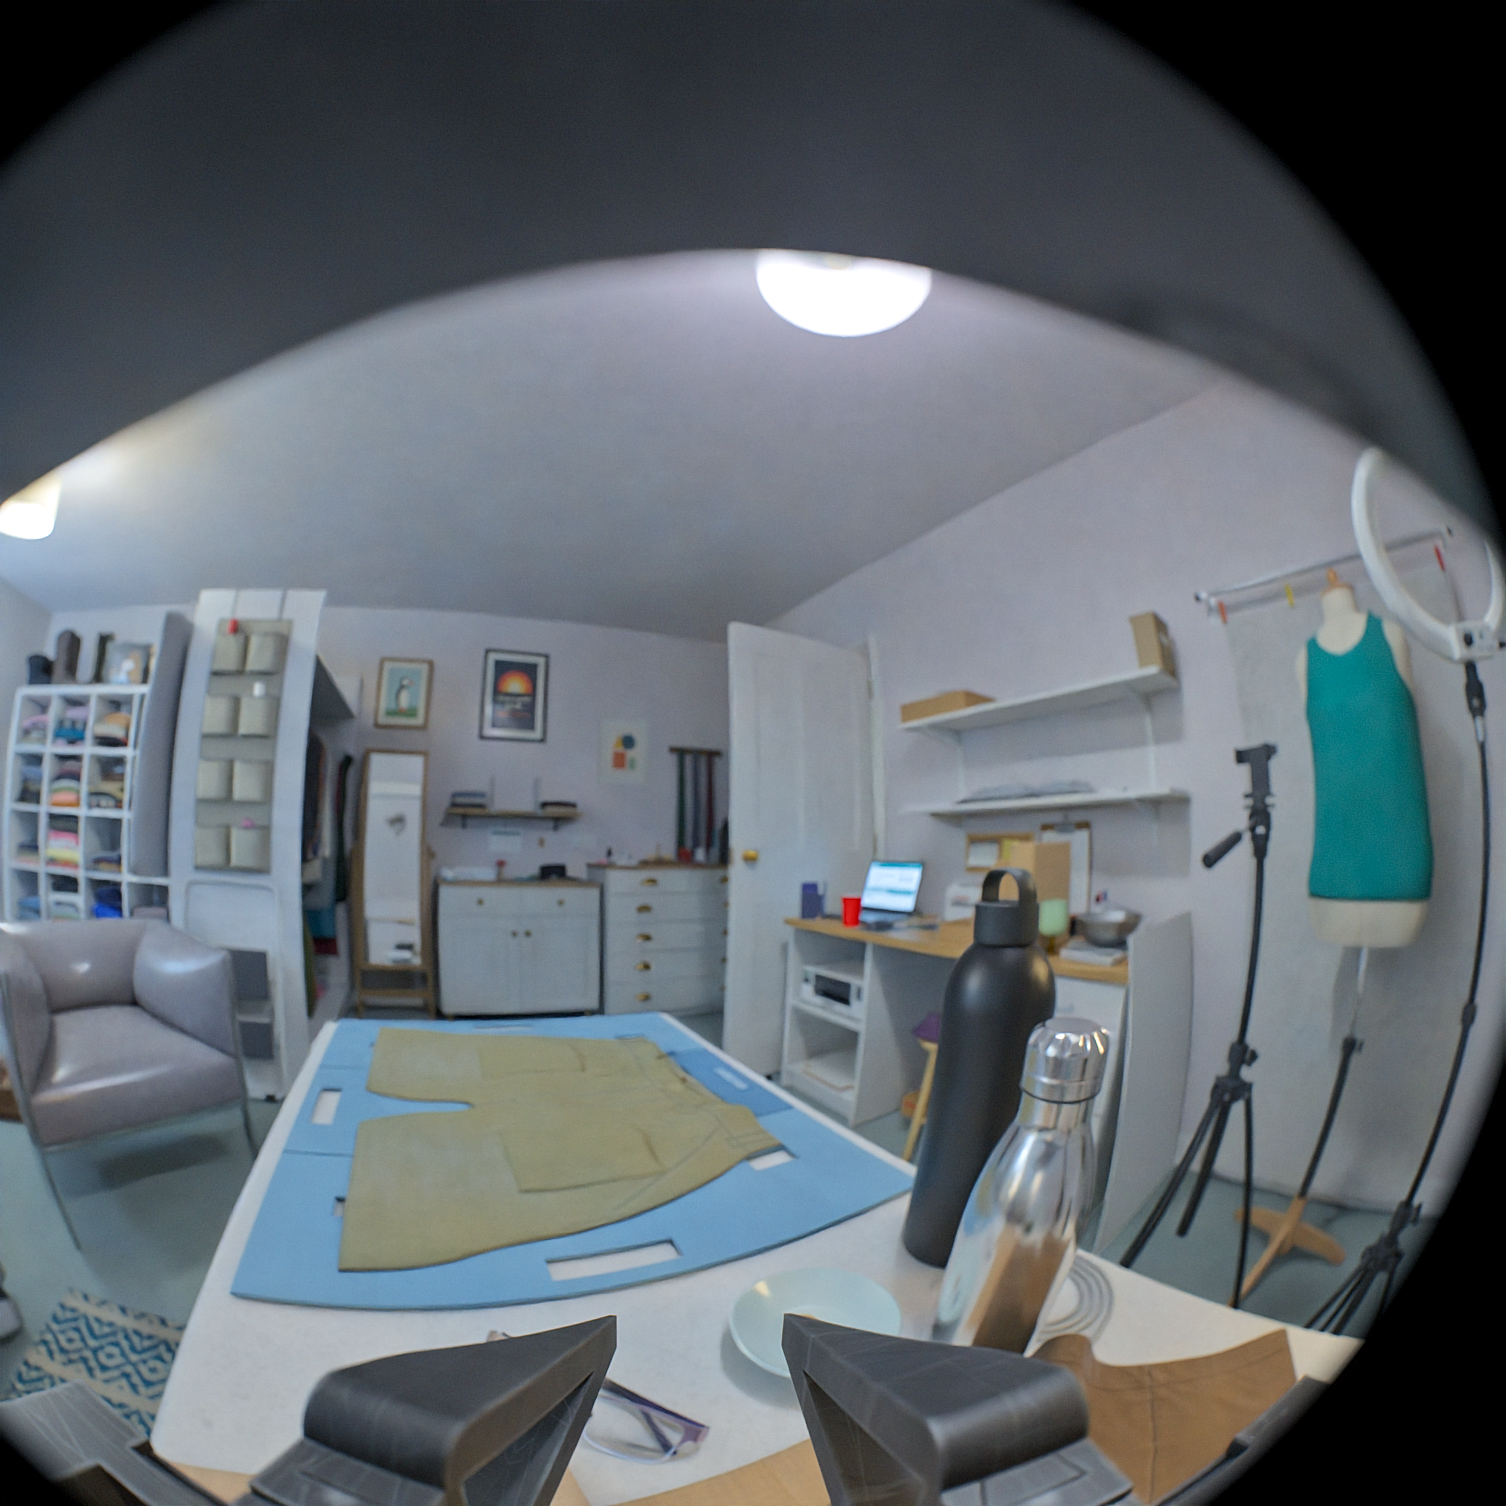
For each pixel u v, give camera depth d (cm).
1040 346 102.5
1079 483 147.3
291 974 183.1
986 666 202.7
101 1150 96.2
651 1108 59.5
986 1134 28.2
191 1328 15.9
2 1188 54.2
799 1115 56.9
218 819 176.3
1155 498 118.4
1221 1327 9.7
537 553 274.0
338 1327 21.3
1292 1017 71.2
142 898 243.8
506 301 112.9
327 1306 22.9
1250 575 90.7
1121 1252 73.3
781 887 245.8
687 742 398.9
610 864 343.5
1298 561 72.9
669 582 310.1
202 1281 68.1
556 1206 38.9
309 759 232.4
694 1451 15.2
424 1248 30.9
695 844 388.6
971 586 207.1
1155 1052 93.6
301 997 183.6
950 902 189.5
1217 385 79.7
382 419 157.8
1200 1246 59.4
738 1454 14.7
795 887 248.4
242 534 215.5
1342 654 47.8
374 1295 24.8
